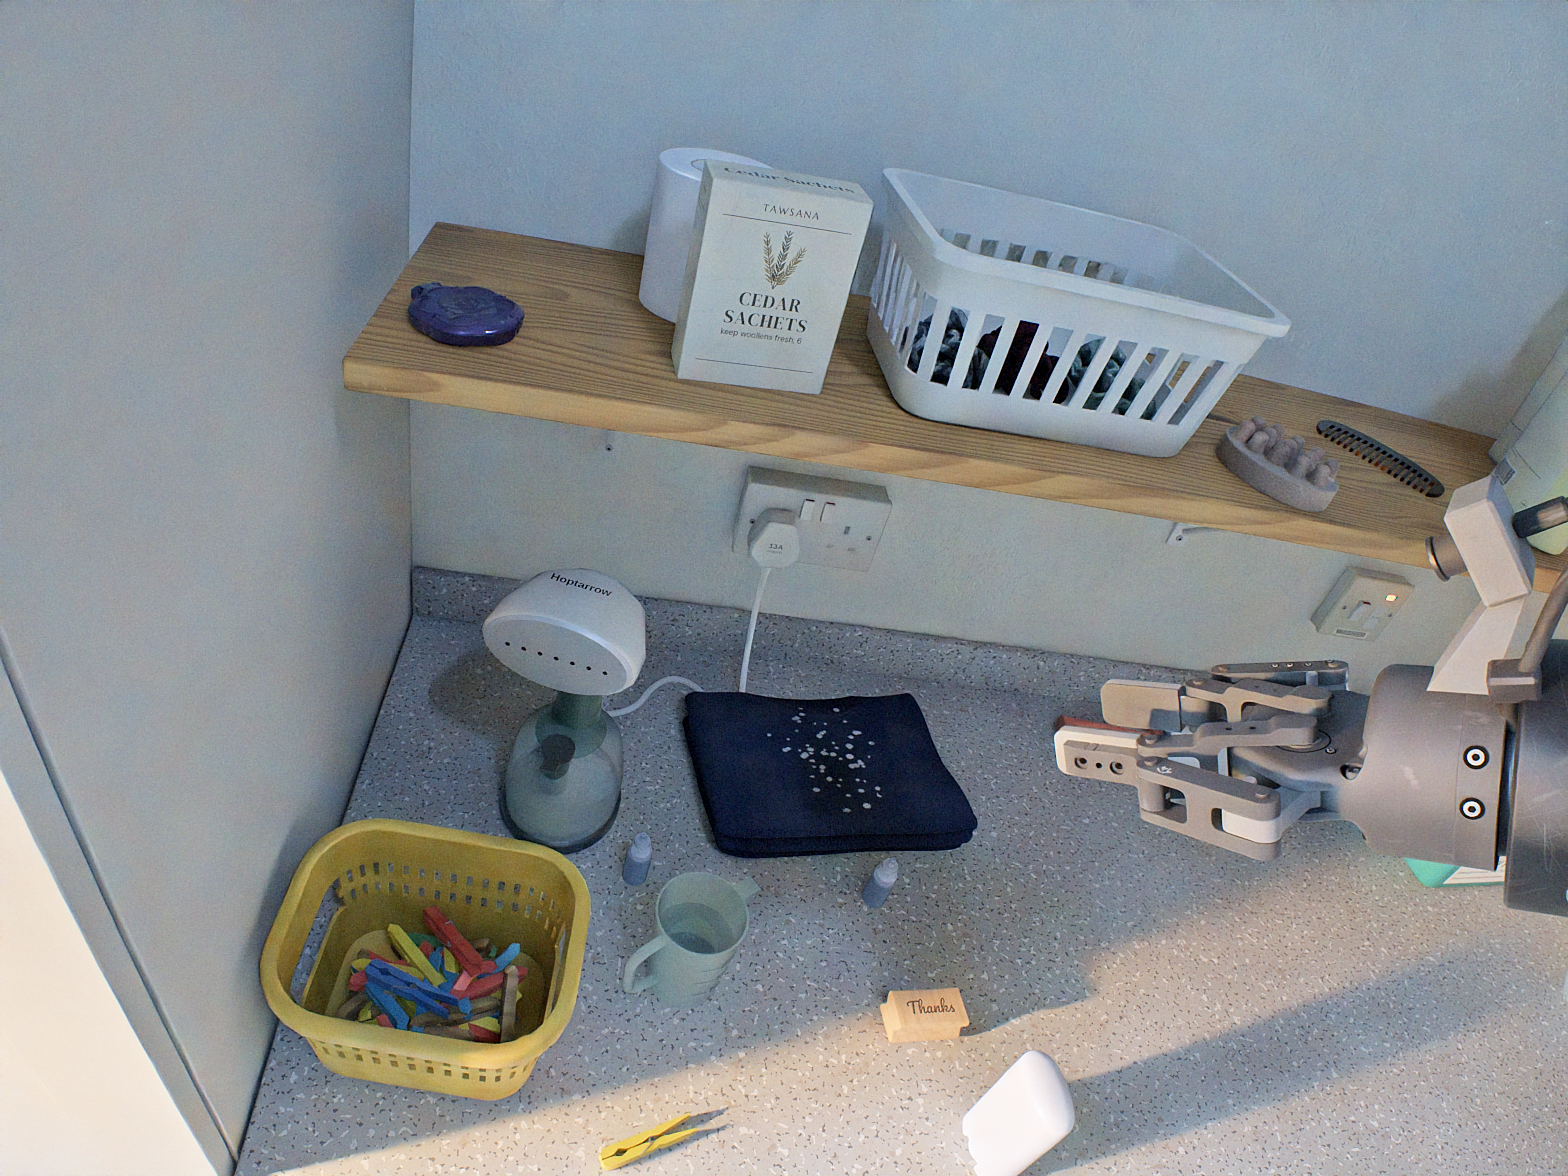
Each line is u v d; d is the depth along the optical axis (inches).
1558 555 27.51
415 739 34.94
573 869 26.31
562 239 30.48
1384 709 12.68
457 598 39.42
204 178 14.95
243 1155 23.14
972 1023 30.21
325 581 26.28
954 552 39.06
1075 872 35.91
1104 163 28.94
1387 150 28.29
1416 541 25.73
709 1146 25.79
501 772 34.53
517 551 38.73
